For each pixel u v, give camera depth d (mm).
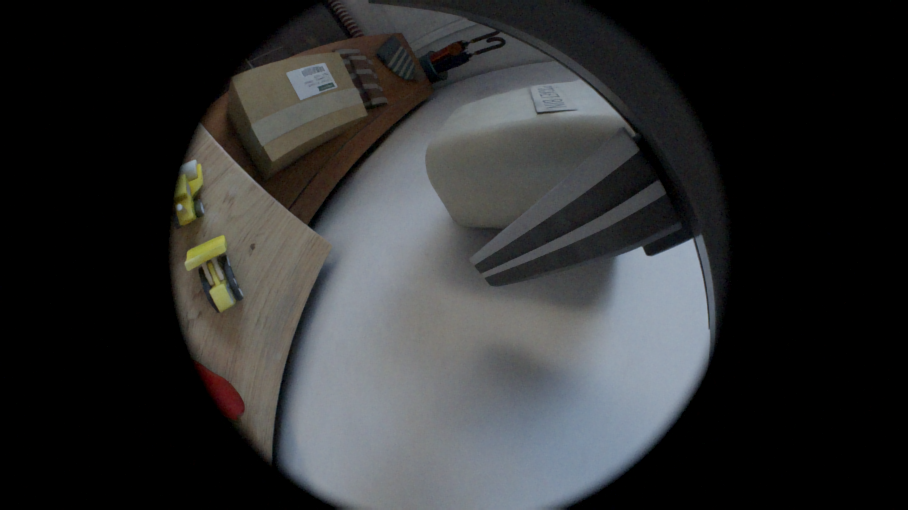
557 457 51
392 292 170
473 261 64
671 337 54
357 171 474
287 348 156
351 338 160
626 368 64
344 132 390
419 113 616
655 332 63
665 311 64
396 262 190
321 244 213
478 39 524
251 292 125
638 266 89
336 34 487
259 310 132
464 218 134
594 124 54
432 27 604
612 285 94
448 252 168
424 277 164
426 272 166
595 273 104
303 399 136
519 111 81
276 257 157
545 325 103
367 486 62
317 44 433
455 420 89
